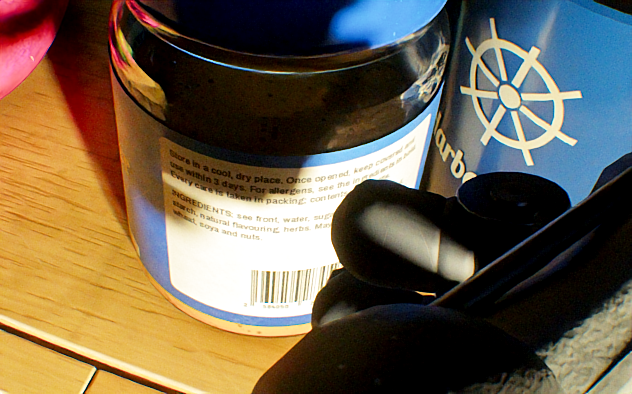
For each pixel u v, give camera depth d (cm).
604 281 5.1
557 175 20.0
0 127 26.5
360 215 10.3
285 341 21.9
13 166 25.4
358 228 10.3
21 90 27.8
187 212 18.4
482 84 20.1
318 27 14.7
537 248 5.4
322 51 15.0
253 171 16.8
